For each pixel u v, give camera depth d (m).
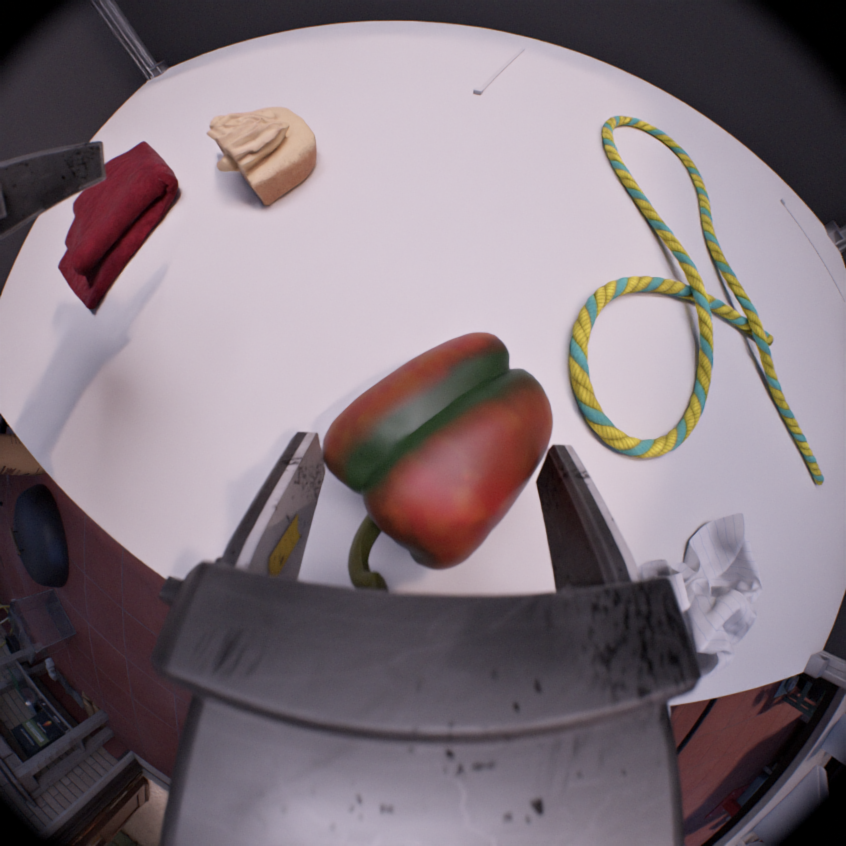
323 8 0.190
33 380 0.188
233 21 0.185
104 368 0.181
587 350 0.156
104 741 0.724
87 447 0.176
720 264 0.157
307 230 0.180
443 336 0.170
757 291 0.163
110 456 0.174
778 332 0.159
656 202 0.173
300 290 0.176
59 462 0.177
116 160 0.176
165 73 0.246
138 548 0.168
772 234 0.167
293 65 0.209
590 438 0.162
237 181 0.189
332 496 0.165
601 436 0.156
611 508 0.158
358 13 0.204
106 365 0.181
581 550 0.073
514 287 0.170
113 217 0.154
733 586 0.127
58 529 0.906
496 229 0.174
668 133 0.181
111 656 0.881
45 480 0.971
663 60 0.144
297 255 0.178
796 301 0.160
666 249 0.169
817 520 0.141
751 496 0.151
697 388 0.153
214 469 0.169
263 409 0.171
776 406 0.155
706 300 0.144
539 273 0.171
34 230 0.222
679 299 0.166
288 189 0.179
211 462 0.170
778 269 0.164
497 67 0.194
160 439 0.173
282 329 0.174
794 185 0.162
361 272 0.175
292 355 0.172
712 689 0.137
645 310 0.166
